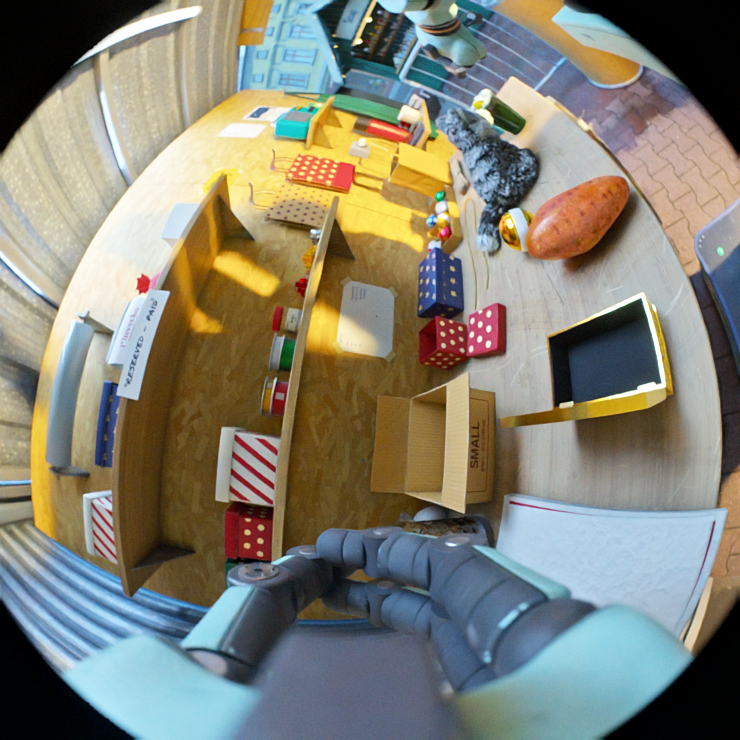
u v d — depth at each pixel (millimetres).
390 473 509
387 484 502
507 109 326
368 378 659
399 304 736
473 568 59
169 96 443
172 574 396
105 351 455
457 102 1225
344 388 635
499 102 315
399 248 788
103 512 273
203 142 666
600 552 178
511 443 395
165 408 472
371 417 640
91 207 431
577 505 240
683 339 138
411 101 767
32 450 289
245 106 785
